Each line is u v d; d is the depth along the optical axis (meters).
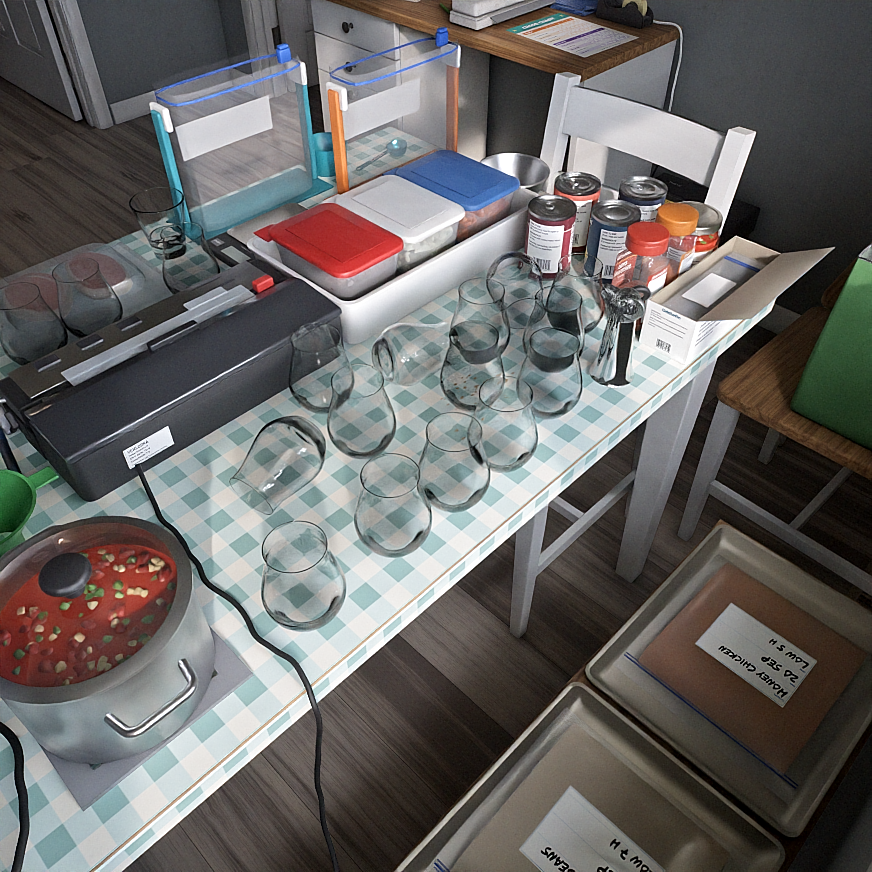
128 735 0.620
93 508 0.923
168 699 0.687
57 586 0.633
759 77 2.044
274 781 1.434
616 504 1.901
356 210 1.200
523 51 1.975
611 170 2.223
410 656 1.613
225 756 0.712
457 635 1.647
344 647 0.790
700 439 2.058
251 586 0.843
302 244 1.131
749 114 2.112
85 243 2.785
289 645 0.792
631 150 1.384
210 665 0.752
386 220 1.178
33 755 0.714
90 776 0.694
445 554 0.871
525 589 1.508
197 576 0.853
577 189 1.252
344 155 1.342
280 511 0.918
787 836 0.913
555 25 2.114
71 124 3.515
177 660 0.678
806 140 2.041
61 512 0.919
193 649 0.704
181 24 3.510
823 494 1.657
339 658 0.781
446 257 1.174
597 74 1.932
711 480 1.675
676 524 1.855
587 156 2.097
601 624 1.664
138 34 3.398
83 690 0.614
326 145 1.550
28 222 2.894
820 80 1.944
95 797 0.681
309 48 3.670
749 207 2.176
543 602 1.704
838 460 1.400
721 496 1.674
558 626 1.661
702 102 2.188
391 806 1.401
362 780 1.434
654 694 1.064
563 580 1.744
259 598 0.832
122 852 0.659
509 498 0.929
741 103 2.112
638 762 0.998
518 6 2.147
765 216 2.227
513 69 2.591
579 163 2.086
